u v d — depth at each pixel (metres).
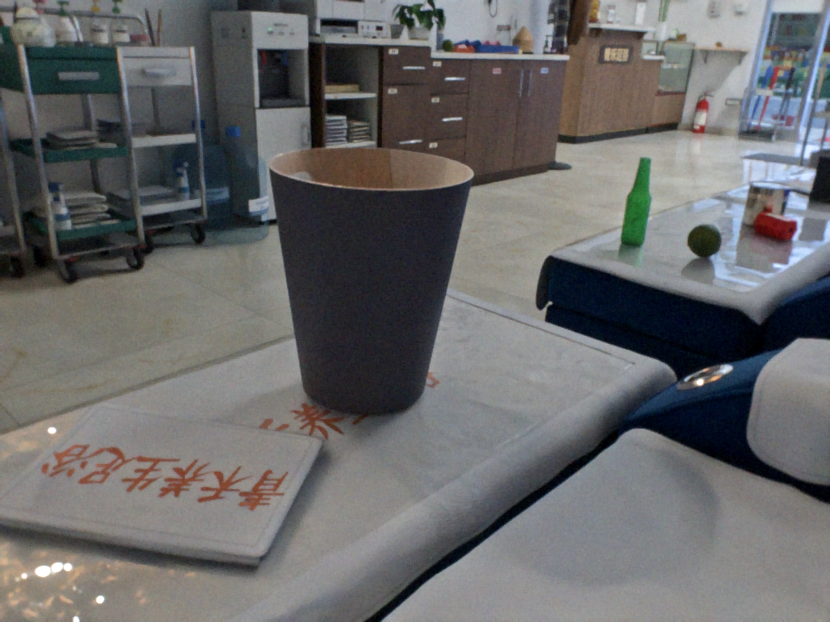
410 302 0.741
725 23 7.290
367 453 0.742
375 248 0.693
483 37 4.563
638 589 0.550
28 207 2.827
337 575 0.572
